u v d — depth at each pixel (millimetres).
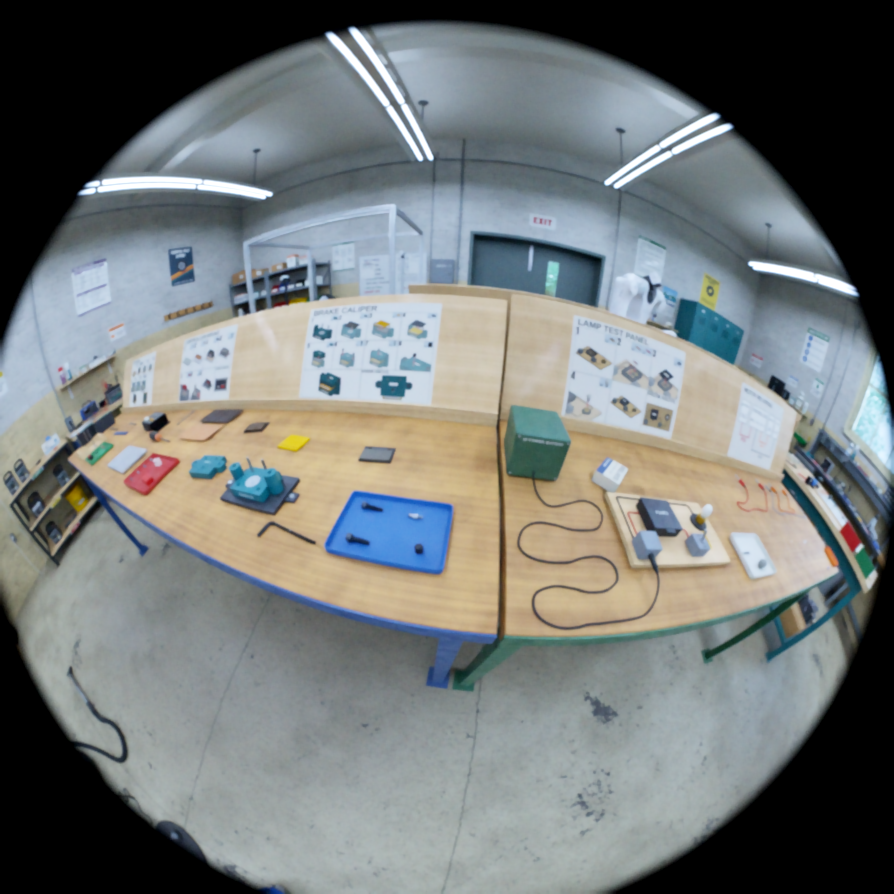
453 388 683
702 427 615
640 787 344
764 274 1226
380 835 318
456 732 710
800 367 1147
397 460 556
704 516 376
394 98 546
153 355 796
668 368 581
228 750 458
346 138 1397
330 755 581
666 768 367
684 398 600
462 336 652
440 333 657
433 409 681
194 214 1467
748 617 815
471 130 1368
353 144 1573
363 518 424
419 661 954
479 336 647
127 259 931
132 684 451
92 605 622
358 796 455
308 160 1728
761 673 476
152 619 794
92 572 792
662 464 596
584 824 284
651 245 2014
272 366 729
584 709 731
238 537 370
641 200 1605
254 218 2365
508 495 484
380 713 759
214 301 2671
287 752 546
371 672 897
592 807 345
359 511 435
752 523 399
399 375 691
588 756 552
